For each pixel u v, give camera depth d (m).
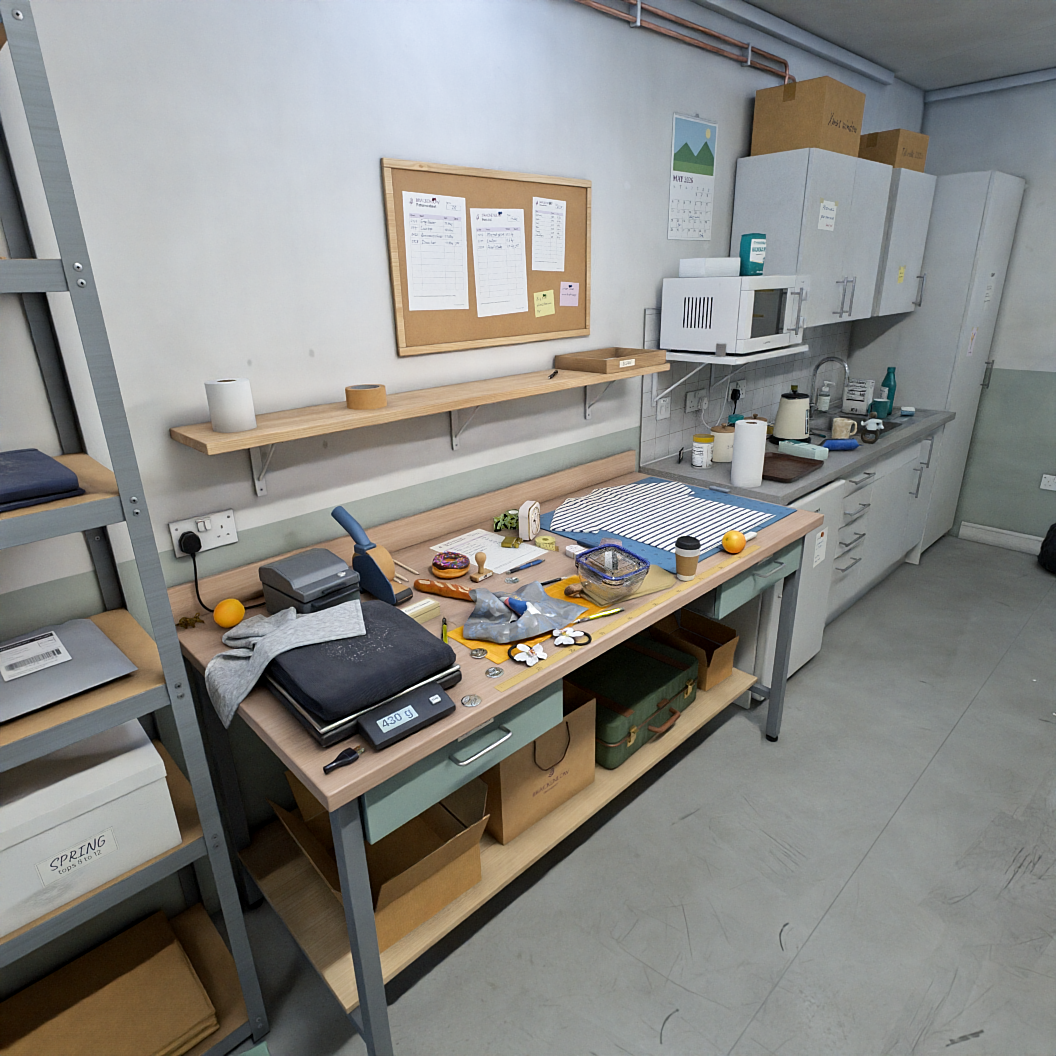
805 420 2.998
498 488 2.257
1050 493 3.941
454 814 1.735
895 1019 1.572
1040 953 1.714
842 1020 1.573
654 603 1.637
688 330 2.495
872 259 3.113
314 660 1.248
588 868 1.994
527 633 1.468
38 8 1.194
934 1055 1.499
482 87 1.852
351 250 1.702
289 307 1.628
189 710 1.259
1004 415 4.005
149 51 1.319
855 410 3.666
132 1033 1.452
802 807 2.199
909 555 3.986
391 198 1.726
